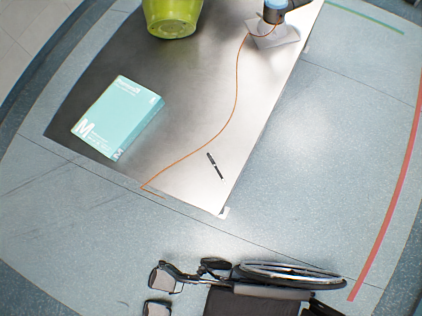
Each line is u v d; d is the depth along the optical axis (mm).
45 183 2006
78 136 1036
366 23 2223
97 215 1922
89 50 2300
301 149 1957
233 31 1188
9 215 1957
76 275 1816
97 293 1776
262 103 1090
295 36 1152
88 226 1905
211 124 1079
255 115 1079
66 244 1878
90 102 1139
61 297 1774
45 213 1946
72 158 2043
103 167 2009
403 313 1591
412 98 2009
